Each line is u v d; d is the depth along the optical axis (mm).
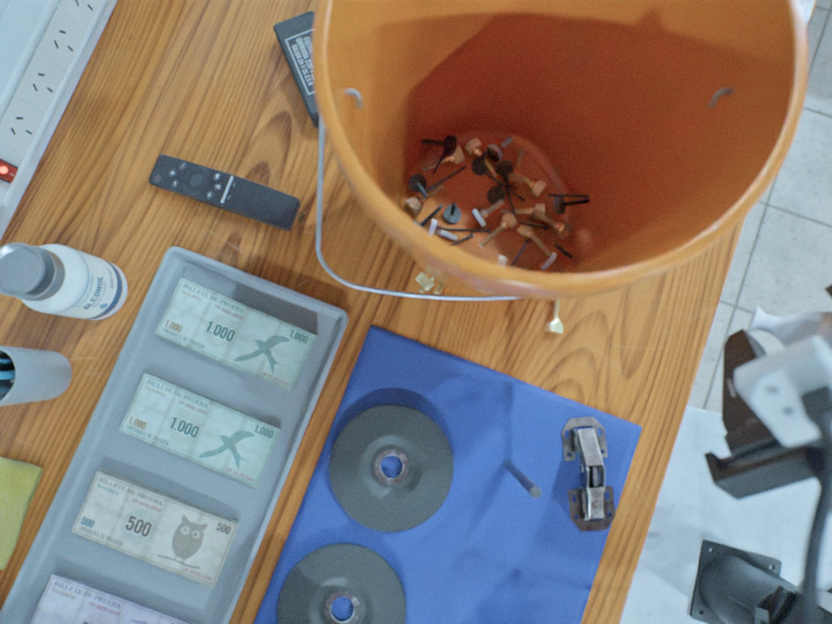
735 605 508
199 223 531
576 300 521
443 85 449
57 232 530
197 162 540
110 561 488
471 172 533
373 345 514
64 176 538
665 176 358
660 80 360
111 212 533
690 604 570
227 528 483
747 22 286
